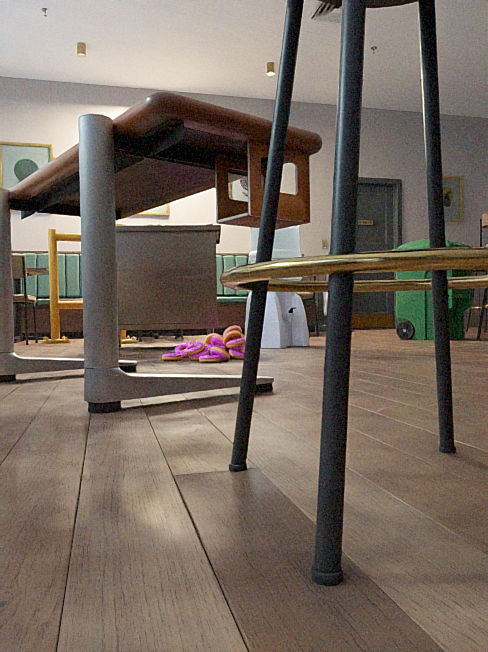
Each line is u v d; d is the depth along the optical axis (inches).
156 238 146.47
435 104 31.09
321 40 228.71
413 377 75.16
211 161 59.68
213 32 220.69
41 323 242.73
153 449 36.80
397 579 18.23
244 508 25.18
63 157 63.39
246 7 203.24
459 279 32.61
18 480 30.23
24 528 23.26
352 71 20.01
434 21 30.47
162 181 71.53
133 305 146.44
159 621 15.96
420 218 313.68
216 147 57.57
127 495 27.35
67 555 20.53
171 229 145.51
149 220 275.25
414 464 32.00
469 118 320.65
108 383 51.25
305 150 59.18
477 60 249.49
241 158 60.37
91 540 21.88
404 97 290.75
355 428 42.39
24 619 16.19
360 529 22.51
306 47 234.46
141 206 87.33
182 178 70.17
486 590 17.40
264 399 57.84
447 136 317.18
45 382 77.49
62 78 260.31
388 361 100.94
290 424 44.36
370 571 18.83
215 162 59.84
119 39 224.87
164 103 47.28
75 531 22.84
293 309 155.82
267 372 85.41
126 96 271.38
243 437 31.04
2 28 214.76
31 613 16.52
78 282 259.72
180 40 226.59
